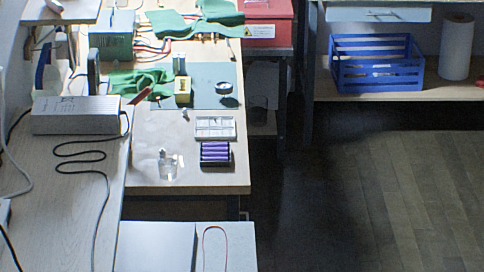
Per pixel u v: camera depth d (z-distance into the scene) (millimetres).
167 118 3002
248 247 2508
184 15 3699
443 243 3892
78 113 2271
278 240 3911
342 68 4487
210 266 2436
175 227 2545
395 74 4632
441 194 4209
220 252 2488
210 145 2816
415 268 3748
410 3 4209
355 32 4906
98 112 2273
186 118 3003
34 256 1878
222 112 3038
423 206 4127
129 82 3177
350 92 4552
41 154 2217
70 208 2026
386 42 4768
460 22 4546
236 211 2737
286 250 3852
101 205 2037
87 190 2087
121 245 2473
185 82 3136
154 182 2682
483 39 4941
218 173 2725
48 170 2157
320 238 3923
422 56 4531
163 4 3790
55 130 2286
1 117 2040
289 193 4213
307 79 4395
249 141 4602
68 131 2288
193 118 3003
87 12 2510
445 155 4499
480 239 3914
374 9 4219
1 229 1752
